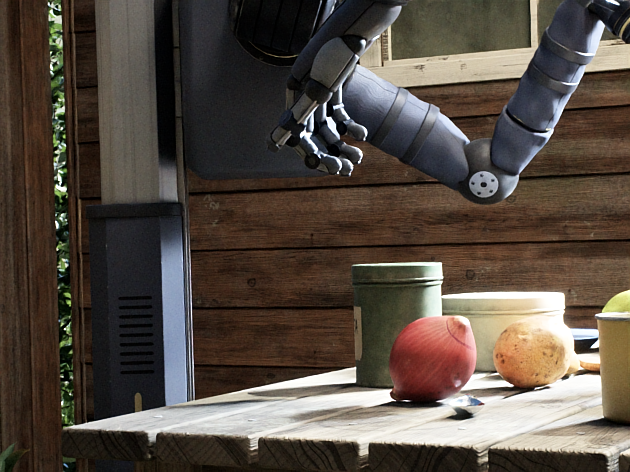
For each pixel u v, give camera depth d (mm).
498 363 1307
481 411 1156
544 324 1310
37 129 3553
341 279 3253
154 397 1707
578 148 2989
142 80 1716
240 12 1519
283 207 3319
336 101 1242
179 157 1749
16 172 3478
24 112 3514
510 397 1249
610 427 1043
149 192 1718
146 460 1096
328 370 3276
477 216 3098
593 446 953
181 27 1645
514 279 3062
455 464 977
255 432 1068
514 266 3062
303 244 3294
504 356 1300
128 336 1705
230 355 3392
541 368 1296
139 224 1704
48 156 3588
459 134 2042
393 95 1996
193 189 3427
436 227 3141
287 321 3322
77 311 3590
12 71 3473
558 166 3009
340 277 3254
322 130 1232
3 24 3448
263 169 1683
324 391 1351
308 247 3290
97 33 1730
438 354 1189
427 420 1120
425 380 1194
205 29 1639
